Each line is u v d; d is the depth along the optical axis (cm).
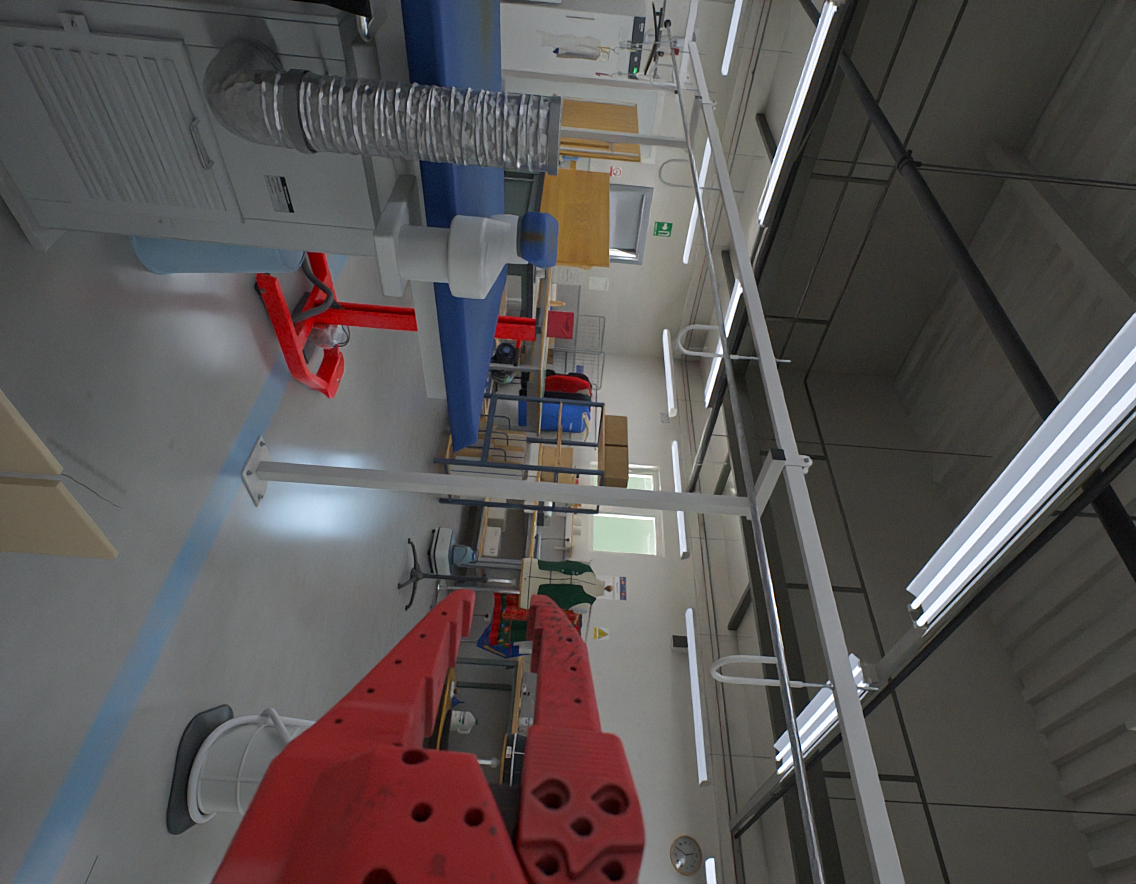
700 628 722.9
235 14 100.1
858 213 842.2
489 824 9.6
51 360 138.0
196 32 101.8
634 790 10.4
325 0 88.0
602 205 419.4
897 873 144.3
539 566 486.6
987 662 730.6
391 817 9.5
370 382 364.3
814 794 531.6
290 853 9.6
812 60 481.0
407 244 110.2
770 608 170.7
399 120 93.8
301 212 123.5
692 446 910.2
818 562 196.4
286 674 273.7
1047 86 725.9
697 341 1002.3
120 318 158.2
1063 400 217.9
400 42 104.5
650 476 882.8
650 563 780.8
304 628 290.4
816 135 635.6
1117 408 197.5
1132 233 607.2
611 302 955.0
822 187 818.5
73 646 149.8
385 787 9.9
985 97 736.2
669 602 748.8
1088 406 208.6
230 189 119.6
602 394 964.2
